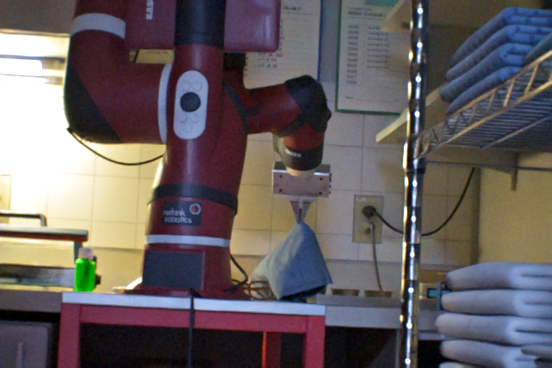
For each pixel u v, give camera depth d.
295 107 2.071
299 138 2.116
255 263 2.706
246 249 2.723
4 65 2.627
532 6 2.327
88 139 1.872
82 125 1.850
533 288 1.233
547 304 1.323
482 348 1.309
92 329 2.675
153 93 1.823
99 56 1.870
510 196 2.537
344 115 2.778
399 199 2.770
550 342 1.220
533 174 2.381
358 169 2.768
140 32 1.838
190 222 1.713
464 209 2.784
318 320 1.601
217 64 1.782
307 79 2.091
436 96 2.008
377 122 2.784
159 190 1.740
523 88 1.067
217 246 1.733
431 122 2.263
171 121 1.765
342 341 2.729
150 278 1.705
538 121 1.332
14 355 2.053
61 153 2.703
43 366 2.058
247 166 2.743
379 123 2.784
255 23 1.820
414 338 1.539
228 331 2.705
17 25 2.400
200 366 2.372
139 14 1.841
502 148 1.585
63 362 1.539
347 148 2.770
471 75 1.393
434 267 2.768
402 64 2.792
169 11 1.835
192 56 1.767
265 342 1.957
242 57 2.043
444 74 2.817
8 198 2.681
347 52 2.782
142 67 1.856
